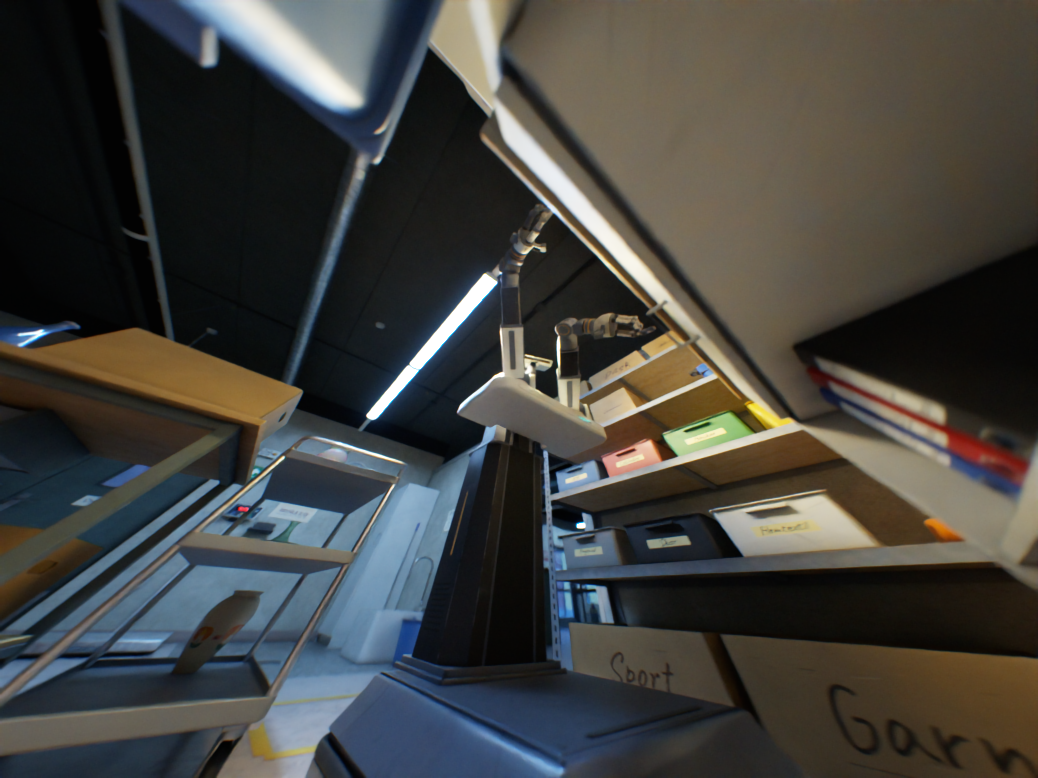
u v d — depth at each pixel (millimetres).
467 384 3856
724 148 230
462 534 635
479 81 822
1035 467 148
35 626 716
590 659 817
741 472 1094
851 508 876
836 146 227
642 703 352
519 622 522
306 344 2818
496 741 244
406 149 1887
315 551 762
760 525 727
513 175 1978
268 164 1982
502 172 1967
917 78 197
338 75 191
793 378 444
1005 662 416
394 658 1650
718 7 177
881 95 204
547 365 1466
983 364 245
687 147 231
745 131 222
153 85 1695
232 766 602
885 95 204
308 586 2696
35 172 2075
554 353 3329
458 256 2451
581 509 1546
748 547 718
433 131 1810
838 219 267
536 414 892
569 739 243
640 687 429
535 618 546
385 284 2694
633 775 219
